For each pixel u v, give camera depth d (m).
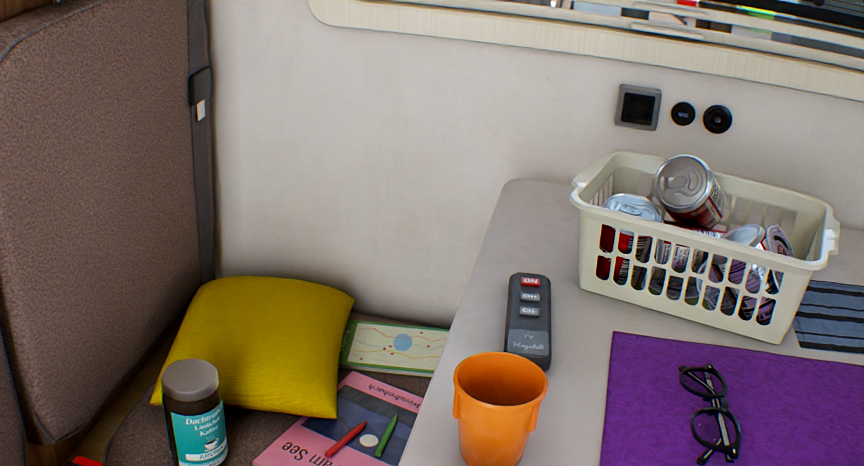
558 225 1.064
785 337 0.854
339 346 1.215
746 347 0.835
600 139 1.200
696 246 0.828
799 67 1.068
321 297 1.260
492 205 1.283
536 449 0.687
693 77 1.130
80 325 0.999
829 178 1.142
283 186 1.350
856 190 1.139
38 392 0.922
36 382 0.916
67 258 0.952
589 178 0.924
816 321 0.883
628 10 3.104
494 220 1.066
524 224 1.061
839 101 1.091
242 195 1.375
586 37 1.122
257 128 1.316
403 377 1.238
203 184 1.302
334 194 1.336
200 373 0.983
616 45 1.117
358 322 1.347
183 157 1.223
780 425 0.718
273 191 1.359
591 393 0.759
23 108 0.822
